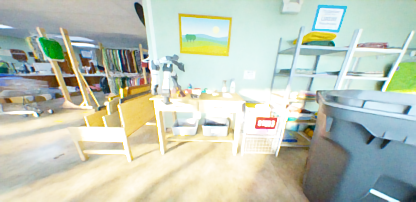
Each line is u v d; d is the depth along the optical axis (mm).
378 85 1809
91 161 1314
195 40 1549
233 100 1245
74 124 2140
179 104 1255
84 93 2839
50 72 4091
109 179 1110
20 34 3937
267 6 1458
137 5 1583
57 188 1010
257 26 1526
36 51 2404
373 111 543
